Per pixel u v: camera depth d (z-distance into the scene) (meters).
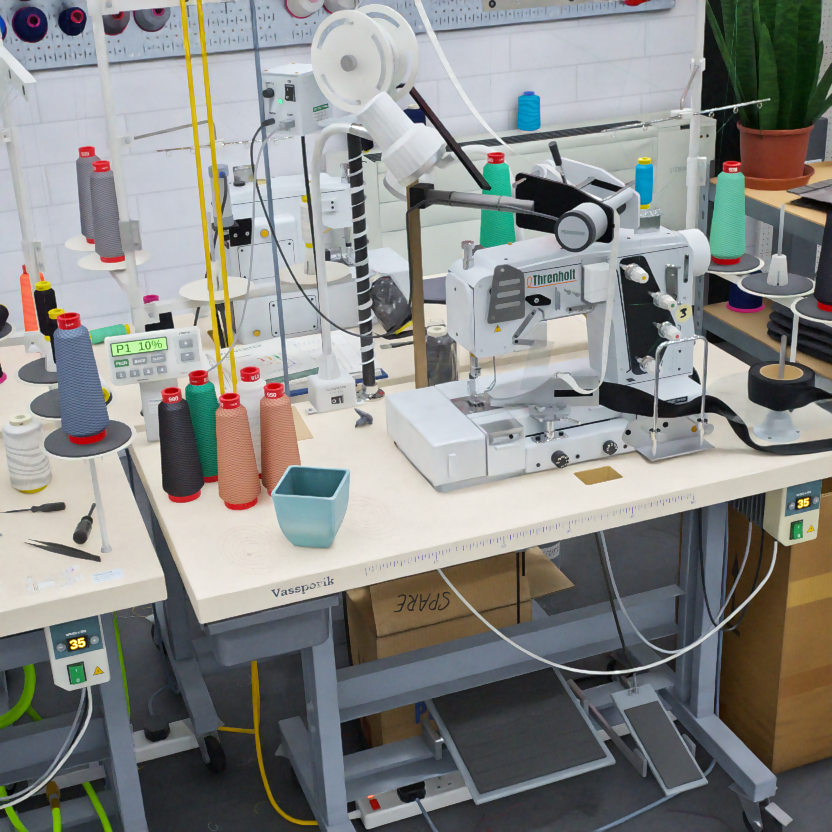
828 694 2.379
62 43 3.304
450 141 1.938
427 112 1.966
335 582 1.696
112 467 1.993
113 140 1.981
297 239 2.421
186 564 1.712
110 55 3.357
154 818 2.375
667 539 3.223
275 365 2.287
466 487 1.880
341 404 2.152
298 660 2.815
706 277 3.012
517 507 1.817
